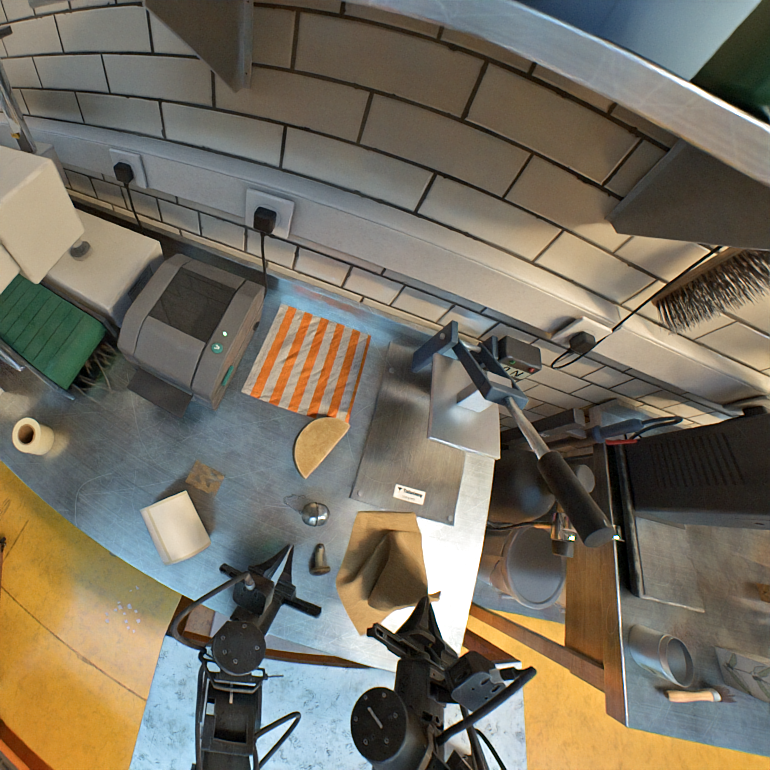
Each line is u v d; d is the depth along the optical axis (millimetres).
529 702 422
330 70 365
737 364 226
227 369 521
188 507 417
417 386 588
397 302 634
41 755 388
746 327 197
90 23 444
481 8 100
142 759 201
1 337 567
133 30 430
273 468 512
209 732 141
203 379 476
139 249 703
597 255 317
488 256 411
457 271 441
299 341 678
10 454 494
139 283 693
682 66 74
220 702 169
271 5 330
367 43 317
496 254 414
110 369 632
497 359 457
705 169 141
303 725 241
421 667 164
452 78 295
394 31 291
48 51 527
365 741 106
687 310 215
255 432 557
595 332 336
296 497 476
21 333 576
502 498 483
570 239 333
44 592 797
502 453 574
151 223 843
